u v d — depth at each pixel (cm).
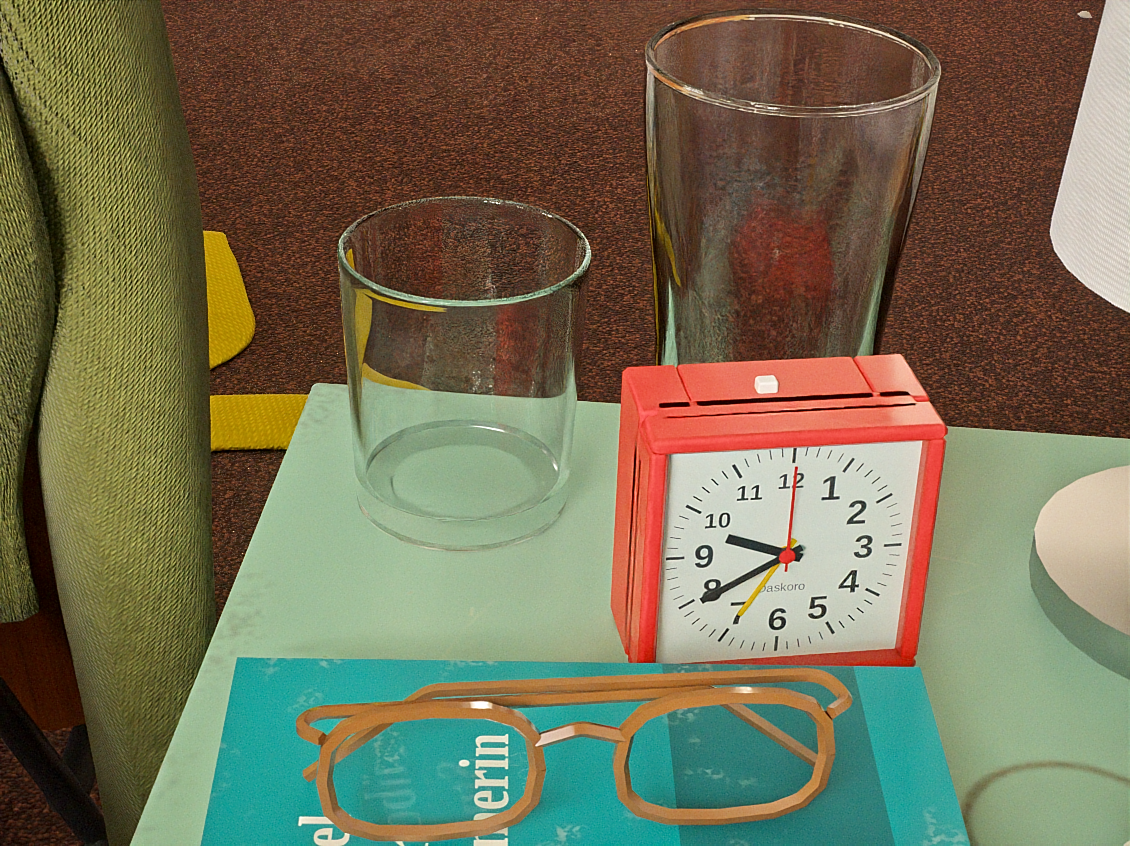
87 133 71.6
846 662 62.6
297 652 63.1
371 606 65.3
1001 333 190.4
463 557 67.9
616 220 209.4
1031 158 227.1
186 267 75.8
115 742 78.9
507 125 230.5
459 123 230.5
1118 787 58.8
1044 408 178.4
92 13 71.2
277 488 71.2
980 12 269.6
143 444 75.2
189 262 76.2
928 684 62.7
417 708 50.3
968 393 180.3
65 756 112.4
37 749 107.4
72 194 71.8
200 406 77.3
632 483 60.8
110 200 72.5
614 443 74.6
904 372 61.7
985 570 68.2
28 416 74.9
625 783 51.9
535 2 267.3
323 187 214.1
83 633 78.0
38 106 70.6
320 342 184.6
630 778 52.1
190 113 230.5
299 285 194.3
